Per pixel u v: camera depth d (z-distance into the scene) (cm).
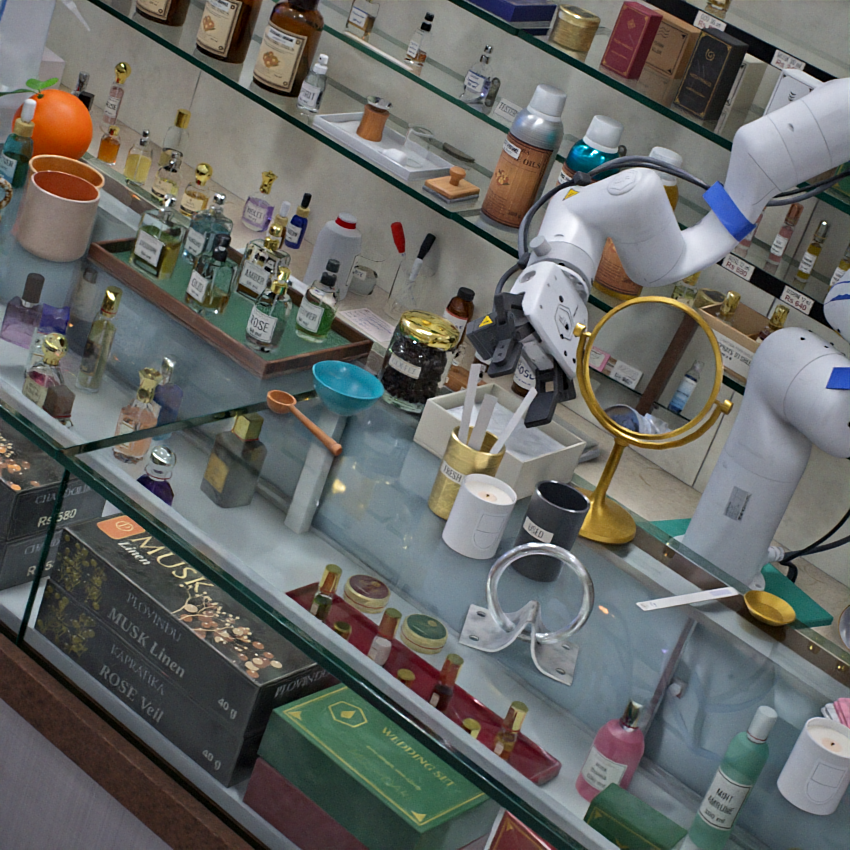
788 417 219.2
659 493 311.2
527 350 210.4
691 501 312.5
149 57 372.8
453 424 210.3
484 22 326.4
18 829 200.6
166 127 373.1
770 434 222.0
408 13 335.3
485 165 331.0
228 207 358.9
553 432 217.5
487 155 330.4
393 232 332.2
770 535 227.9
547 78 320.9
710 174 306.0
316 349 225.1
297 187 356.2
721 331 281.7
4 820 201.8
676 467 318.3
